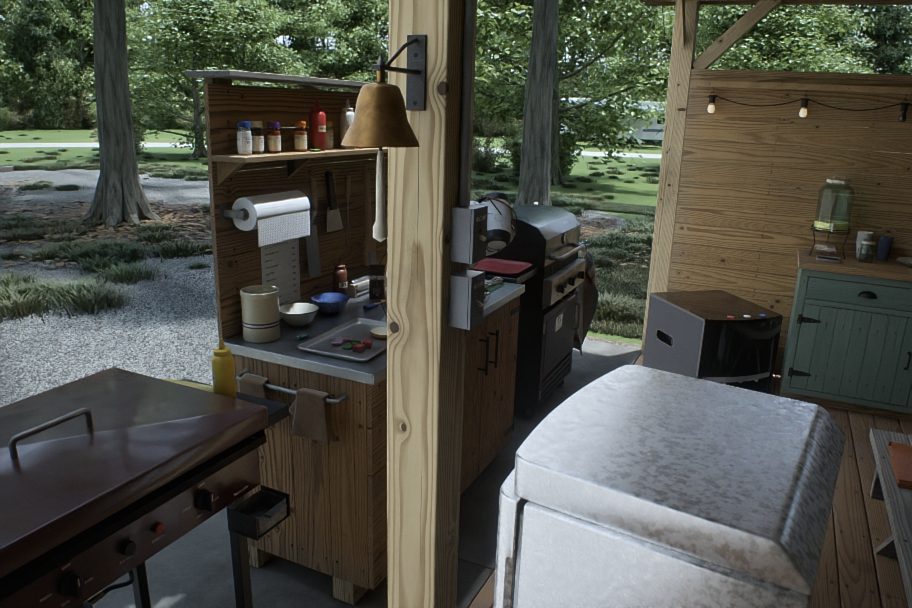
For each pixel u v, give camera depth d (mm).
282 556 2463
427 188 1459
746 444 1530
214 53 24185
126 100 9528
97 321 5428
